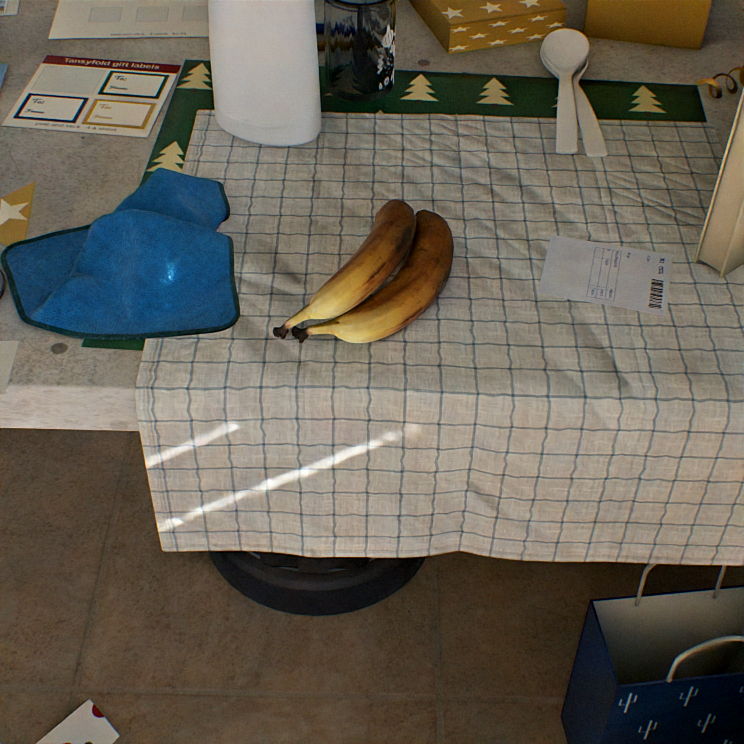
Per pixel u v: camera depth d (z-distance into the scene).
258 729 1.443
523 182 1.010
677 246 0.949
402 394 0.821
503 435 0.835
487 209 0.980
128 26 1.200
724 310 0.892
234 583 1.559
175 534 0.921
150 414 0.827
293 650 1.526
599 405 0.821
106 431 1.801
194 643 1.531
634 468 0.858
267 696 1.476
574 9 1.247
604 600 1.291
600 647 1.263
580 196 0.997
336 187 1.000
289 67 0.987
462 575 1.617
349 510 0.896
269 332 0.864
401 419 0.828
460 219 0.970
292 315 0.879
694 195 1.001
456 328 0.870
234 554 1.529
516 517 0.898
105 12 1.221
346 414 0.827
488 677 1.502
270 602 1.536
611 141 1.060
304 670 1.504
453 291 0.901
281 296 0.894
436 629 1.553
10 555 1.628
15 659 1.508
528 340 0.863
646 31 1.186
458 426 0.832
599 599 1.290
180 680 1.491
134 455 1.767
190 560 1.627
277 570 1.510
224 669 1.503
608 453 0.847
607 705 1.252
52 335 0.860
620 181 1.014
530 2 1.187
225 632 1.544
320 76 1.136
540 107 1.102
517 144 1.053
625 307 0.890
